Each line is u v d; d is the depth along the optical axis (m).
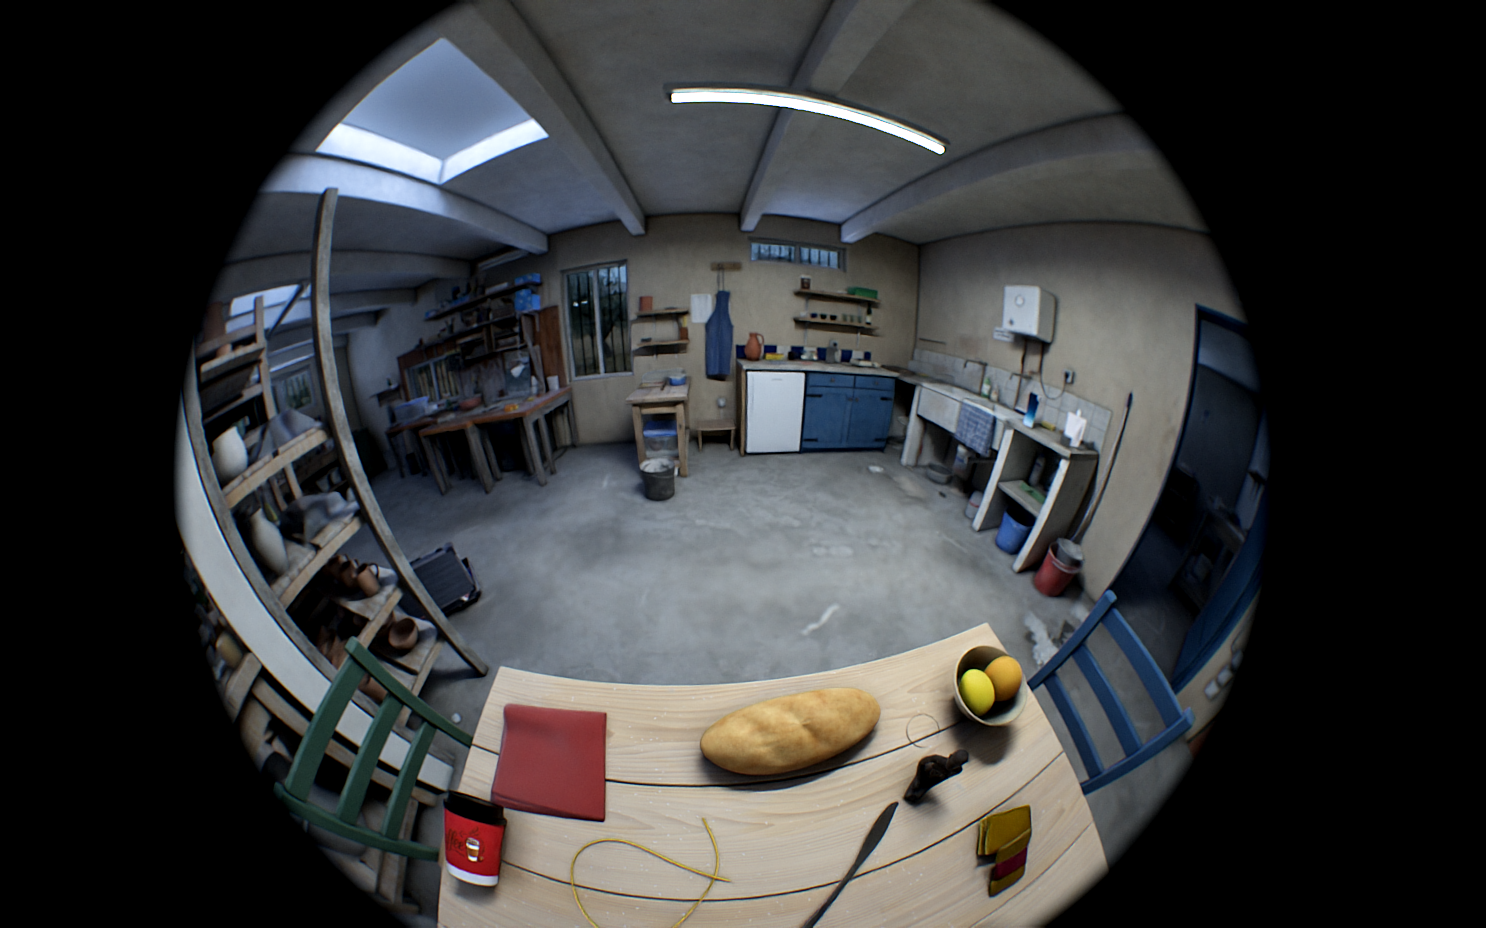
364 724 0.262
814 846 0.179
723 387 3.279
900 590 1.446
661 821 0.218
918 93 0.399
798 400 2.805
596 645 1.203
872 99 0.550
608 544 1.856
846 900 0.097
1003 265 1.493
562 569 1.631
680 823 0.217
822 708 0.316
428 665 0.677
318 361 0.289
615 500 2.332
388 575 0.653
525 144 0.762
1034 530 1.265
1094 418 1.020
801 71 0.443
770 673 1.104
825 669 1.097
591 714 0.343
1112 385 0.822
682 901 0.115
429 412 2.792
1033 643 0.926
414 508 2.134
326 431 0.371
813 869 0.149
